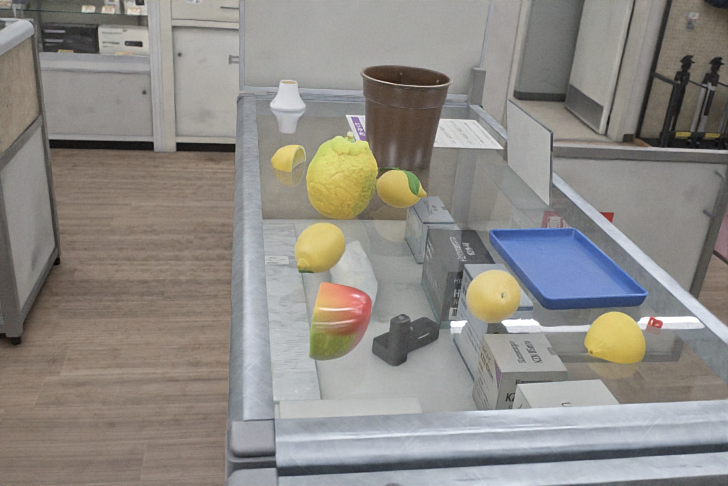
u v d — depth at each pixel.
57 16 4.057
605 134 5.135
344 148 0.995
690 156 1.975
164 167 3.832
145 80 3.883
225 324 2.473
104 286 2.644
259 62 1.669
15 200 2.238
